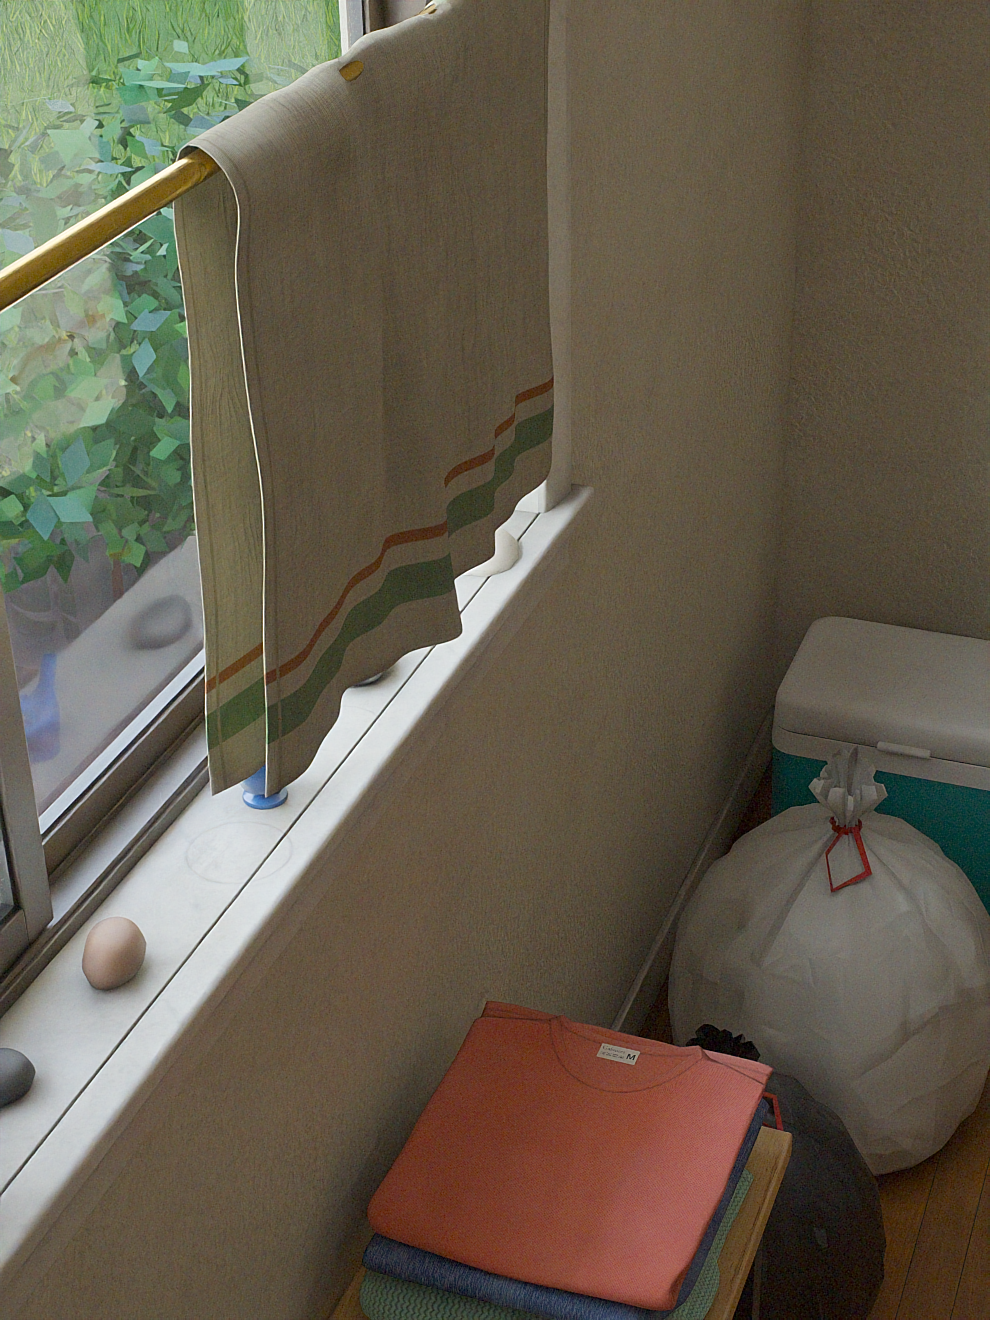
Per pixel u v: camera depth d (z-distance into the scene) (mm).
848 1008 2410
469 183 1482
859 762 2511
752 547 3000
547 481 2030
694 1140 1830
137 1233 1469
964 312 2904
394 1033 1904
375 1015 1849
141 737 1628
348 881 1735
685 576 2653
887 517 3095
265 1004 1614
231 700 1336
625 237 2168
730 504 2824
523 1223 1752
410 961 1913
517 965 2237
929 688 2865
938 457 3021
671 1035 2779
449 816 1948
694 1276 1740
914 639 2979
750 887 2510
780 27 2642
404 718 1728
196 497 1252
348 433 1353
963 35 2728
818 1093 2441
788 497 3137
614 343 2194
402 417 1437
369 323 1337
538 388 1699
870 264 2919
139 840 1566
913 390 2986
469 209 1491
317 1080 1744
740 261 2650
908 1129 2486
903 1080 2458
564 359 1998
